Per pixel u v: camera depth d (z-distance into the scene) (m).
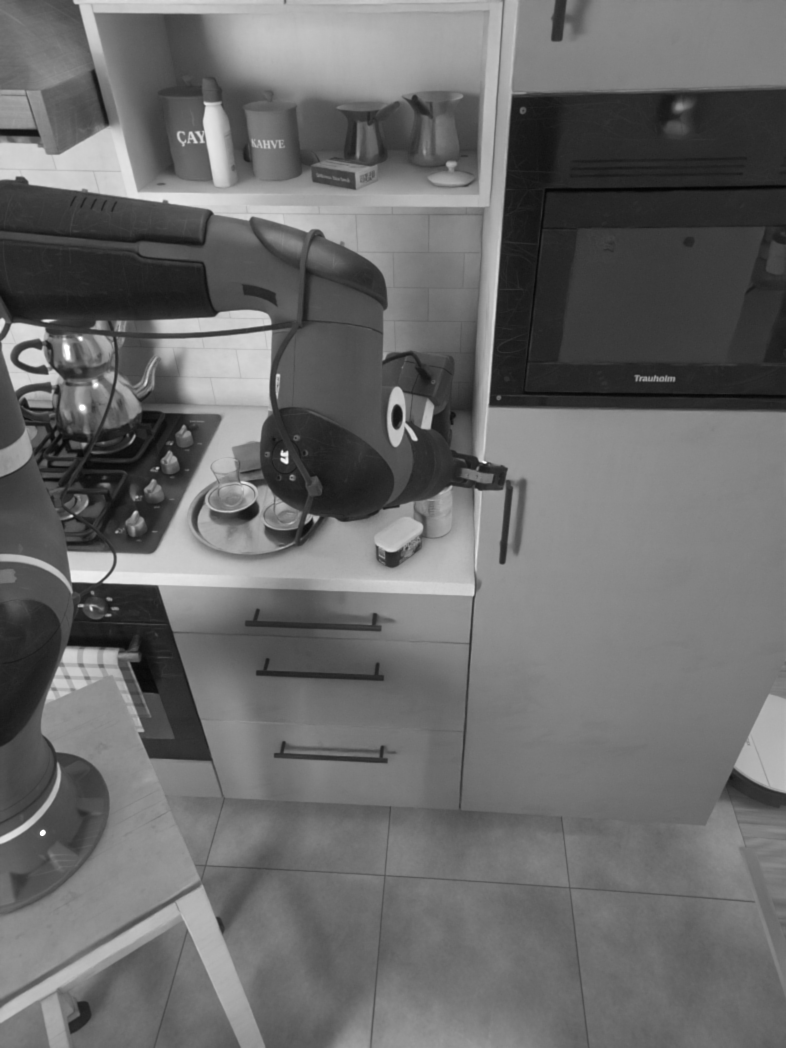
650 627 1.364
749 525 1.197
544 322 1.006
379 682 1.523
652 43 0.796
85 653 1.433
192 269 0.507
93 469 1.559
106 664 1.434
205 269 0.511
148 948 1.692
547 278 0.967
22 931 0.849
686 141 0.853
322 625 1.365
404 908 1.746
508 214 0.915
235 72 1.350
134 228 0.499
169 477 1.559
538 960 1.657
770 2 0.770
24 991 0.813
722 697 1.477
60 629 0.769
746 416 1.071
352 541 1.396
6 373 0.781
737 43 0.793
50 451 1.624
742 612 1.323
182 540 1.406
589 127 0.850
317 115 1.384
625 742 1.596
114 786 0.986
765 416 1.069
